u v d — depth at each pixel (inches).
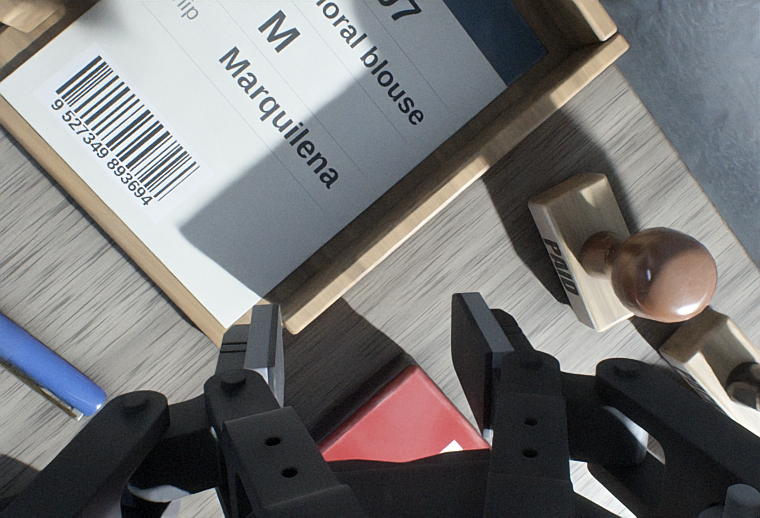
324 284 8.98
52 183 9.50
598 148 10.84
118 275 9.82
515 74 9.89
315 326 10.44
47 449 9.99
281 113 9.38
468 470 4.68
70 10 8.80
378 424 9.95
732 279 11.59
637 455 5.80
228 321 9.65
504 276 10.86
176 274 9.44
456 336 7.46
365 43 9.45
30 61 8.75
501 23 9.75
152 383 10.12
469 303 7.19
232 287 9.60
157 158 9.18
